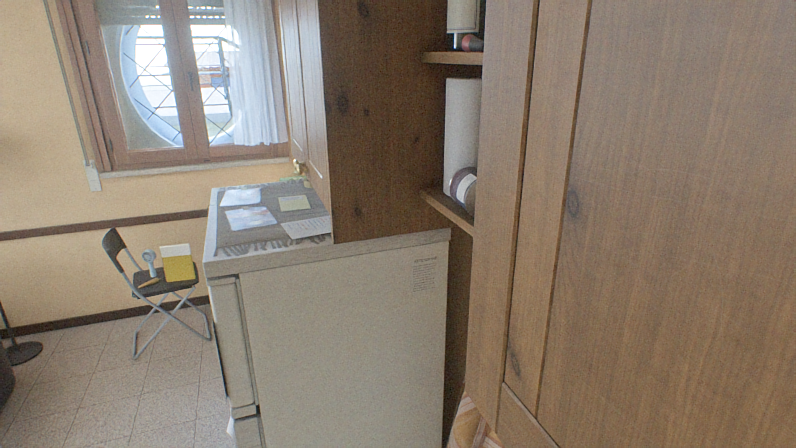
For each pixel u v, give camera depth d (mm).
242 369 981
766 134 166
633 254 232
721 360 194
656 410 231
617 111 230
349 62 809
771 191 167
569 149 267
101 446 2219
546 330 314
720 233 187
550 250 297
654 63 206
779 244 166
